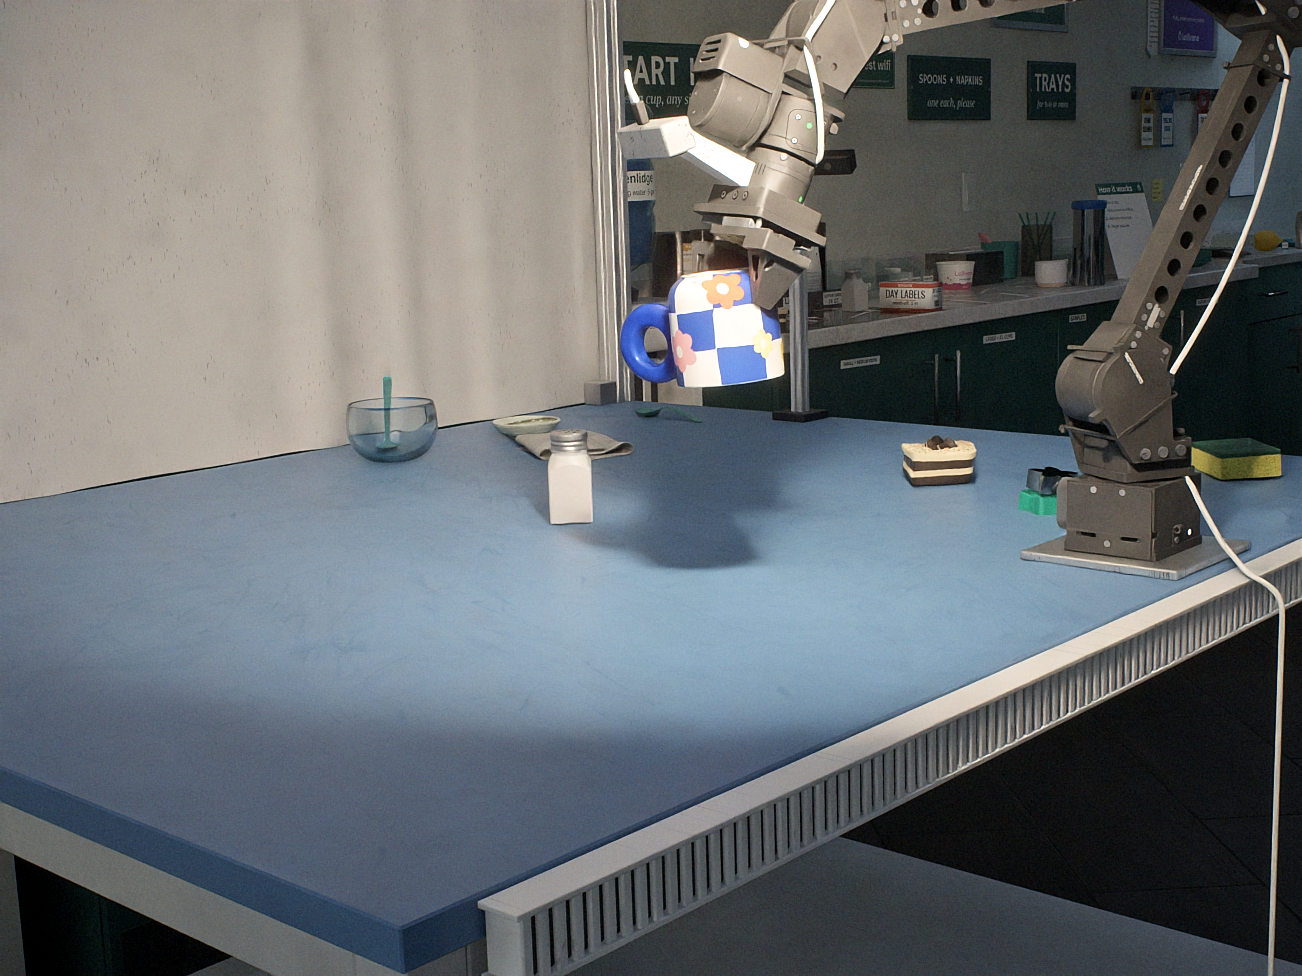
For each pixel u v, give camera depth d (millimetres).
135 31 2158
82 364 2149
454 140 2562
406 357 2525
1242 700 4021
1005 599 1466
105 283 2164
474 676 1291
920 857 3173
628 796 1032
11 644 1426
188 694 1269
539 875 927
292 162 2345
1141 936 2291
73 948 2718
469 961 914
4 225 2048
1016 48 5342
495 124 2610
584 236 2778
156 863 1009
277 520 1916
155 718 1214
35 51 2065
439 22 2520
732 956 2273
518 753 1115
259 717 1209
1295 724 3840
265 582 1619
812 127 1398
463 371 2622
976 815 3368
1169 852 3159
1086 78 5681
